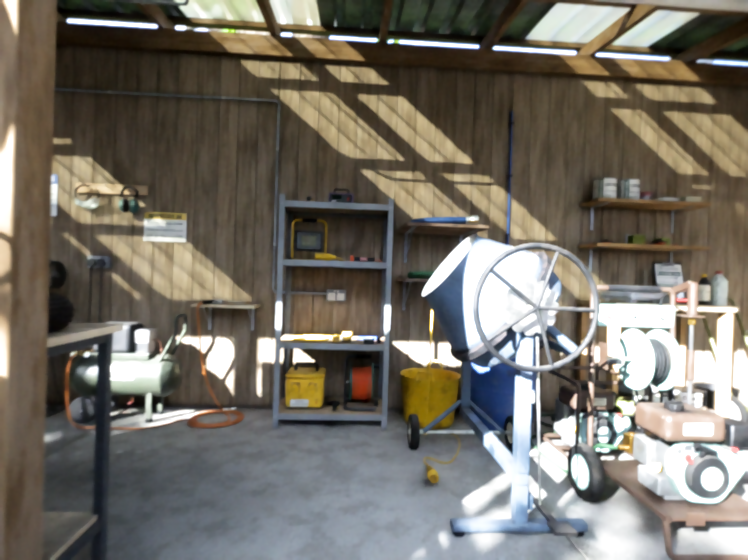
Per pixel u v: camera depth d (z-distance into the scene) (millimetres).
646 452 1871
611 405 2416
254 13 3224
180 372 3009
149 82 3183
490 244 2015
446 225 2810
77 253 3160
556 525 1529
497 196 3338
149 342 2929
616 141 3390
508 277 1890
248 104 3225
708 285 2966
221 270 3221
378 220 3287
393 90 3287
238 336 3231
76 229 3158
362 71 3273
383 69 3282
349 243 3274
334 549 1588
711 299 3010
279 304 2821
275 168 3238
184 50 3161
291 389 2876
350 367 3281
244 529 1695
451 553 1586
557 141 3363
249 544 1601
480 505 1934
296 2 3011
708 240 3440
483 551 1603
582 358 3307
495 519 1731
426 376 3258
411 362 3307
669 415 1630
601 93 3381
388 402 3298
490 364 2000
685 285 2081
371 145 3280
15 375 764
